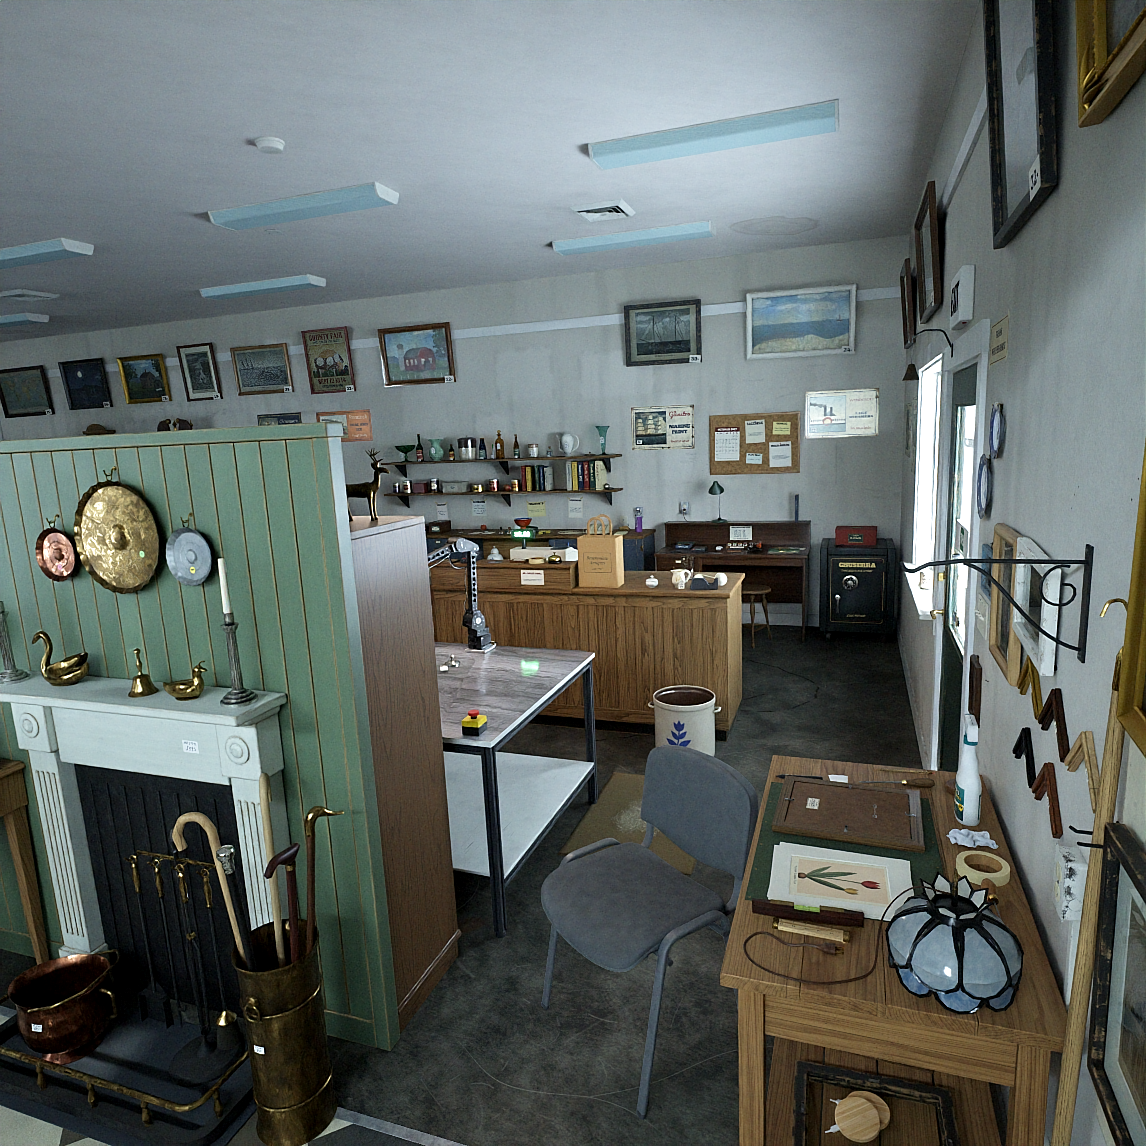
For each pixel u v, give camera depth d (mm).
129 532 2289
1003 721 2068
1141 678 1020
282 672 2221
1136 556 1004
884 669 5736
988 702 2295
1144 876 962
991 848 1874
